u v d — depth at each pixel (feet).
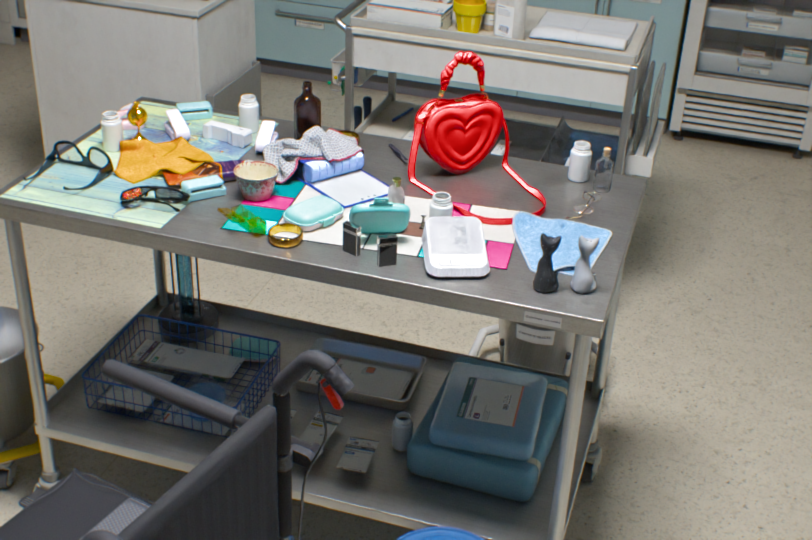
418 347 9.550
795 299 12.630
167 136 8.573
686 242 13.739
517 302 6.641
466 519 7.807
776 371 11.337
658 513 9.388
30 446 9.220
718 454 10.117
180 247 7.193
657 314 12.213
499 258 7.096
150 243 7.253
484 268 6.848
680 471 9.883
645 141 11.069
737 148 16.438
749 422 10.561
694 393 10.937
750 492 9.676
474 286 6.784
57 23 12.088
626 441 10.225
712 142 16.599
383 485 8.082
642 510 9.412
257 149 8.312
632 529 9.203
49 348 11.131
